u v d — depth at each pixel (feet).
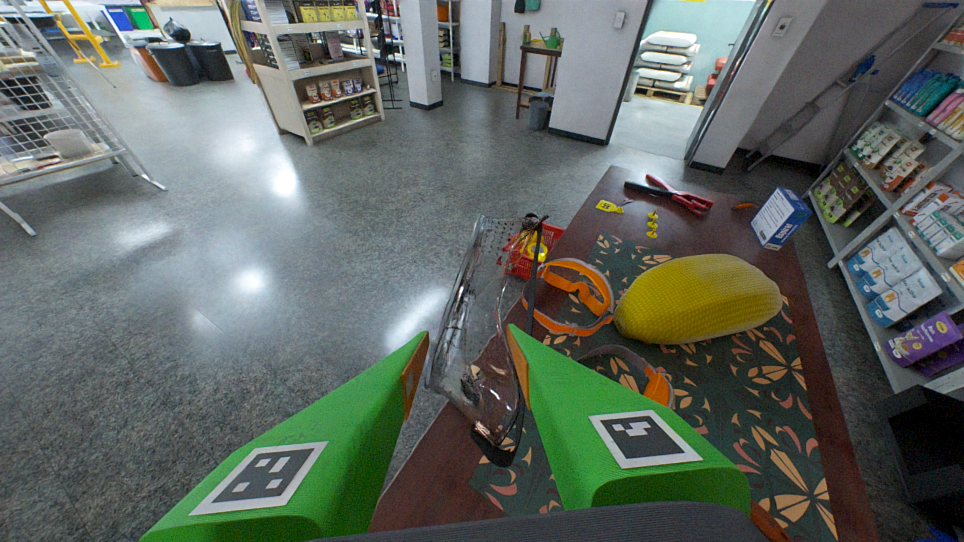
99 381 4.388
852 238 7.423
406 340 5.119
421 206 8.192
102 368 4.531
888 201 6.202
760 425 1.496
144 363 4.617
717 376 1.681
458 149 11.126
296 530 0.187
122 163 8.382
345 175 9.278
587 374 0.353
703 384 1.642
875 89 8.450
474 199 8.584
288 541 0.187
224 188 8.411
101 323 5.094
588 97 11.318
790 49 8.148
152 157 9.572
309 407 0.315
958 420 3.871
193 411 4.149
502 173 9.858
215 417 4.106
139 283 5.769
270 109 10.765
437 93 14.416
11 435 3.844
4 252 6.211
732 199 3.195
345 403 0.317
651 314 1.689
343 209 7.917
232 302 5.539
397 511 1.195
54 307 5.285
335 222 7.483
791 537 1.187
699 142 10.479
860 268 6.305
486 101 15.904
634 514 0.166
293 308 5.502
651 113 15.648
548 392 0.323
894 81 9.141
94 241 6.578
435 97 14.400
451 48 17.434
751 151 11.506
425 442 1.378
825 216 8.090
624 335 1.826
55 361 4.577
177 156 9.700
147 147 10.080
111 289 5.633
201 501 0.199
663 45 16.907
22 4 17.756
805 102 10.323
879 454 4.142
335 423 0.278
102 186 8.204
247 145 10.551
